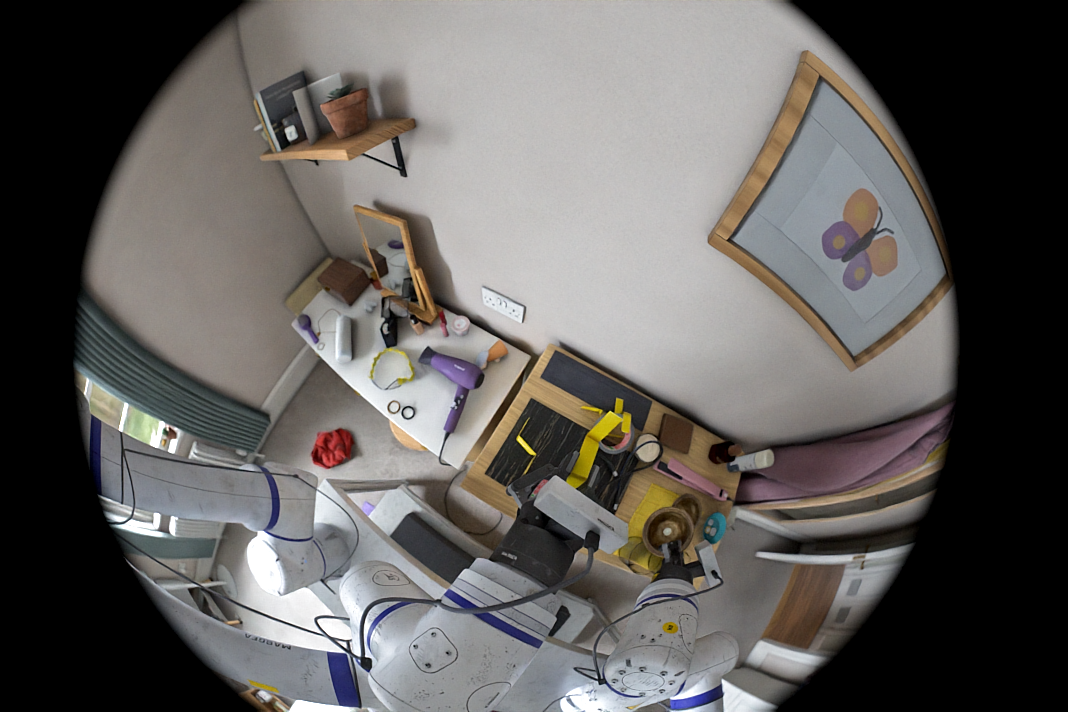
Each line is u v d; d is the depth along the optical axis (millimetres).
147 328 336
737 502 643
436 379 849
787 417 426
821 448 337
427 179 504
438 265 795
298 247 1107
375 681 61
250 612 550
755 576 939
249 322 987
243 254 795
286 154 371
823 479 295
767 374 398
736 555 1069
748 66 84
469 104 310
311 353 1533
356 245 1019
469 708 56
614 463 607
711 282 355
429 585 524
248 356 1046
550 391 693
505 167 396
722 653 113
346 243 1066
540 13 140
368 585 173
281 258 1034
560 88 237
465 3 138
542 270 574
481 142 370
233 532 893
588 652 433
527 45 192
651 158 264
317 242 1214
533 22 156
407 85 300
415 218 649
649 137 241
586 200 377
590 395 687
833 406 295
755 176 179
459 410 767
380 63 258
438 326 942
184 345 592
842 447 266
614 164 301
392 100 339
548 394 689
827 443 334
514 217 487
